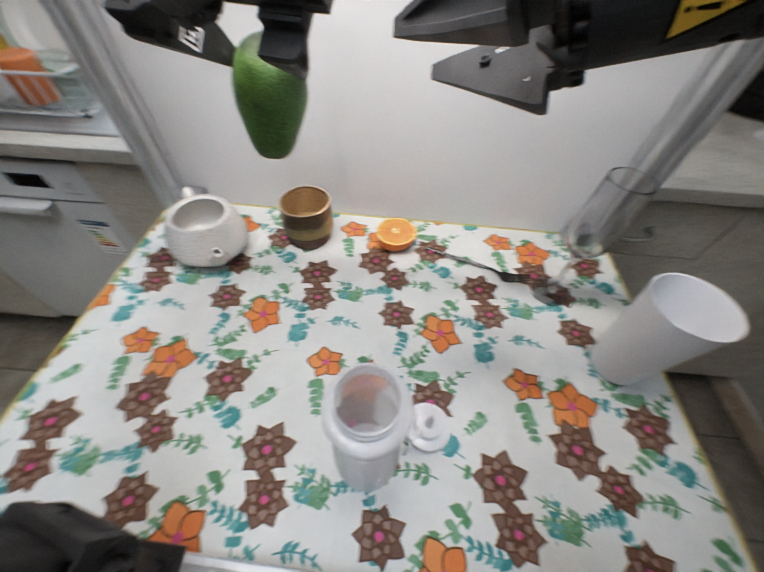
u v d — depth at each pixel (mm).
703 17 134
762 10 128
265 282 539
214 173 612
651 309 348
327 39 426
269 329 484
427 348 470
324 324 491
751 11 128
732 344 1054
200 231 496
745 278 820
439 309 513
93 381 430
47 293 1201
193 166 605
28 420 399
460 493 361
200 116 528
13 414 403
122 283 532
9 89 688
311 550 328
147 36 221
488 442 394
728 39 143
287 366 449
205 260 518
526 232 627
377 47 427
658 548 334
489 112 474
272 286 534
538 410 419
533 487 366
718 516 352
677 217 697
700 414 1241
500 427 405
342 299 521
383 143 529
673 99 435
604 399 429
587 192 556
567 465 380
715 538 340
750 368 1162
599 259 587
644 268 824
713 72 382
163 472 367
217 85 487
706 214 685
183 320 491
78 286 1144
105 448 381
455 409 417
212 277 543
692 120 416
